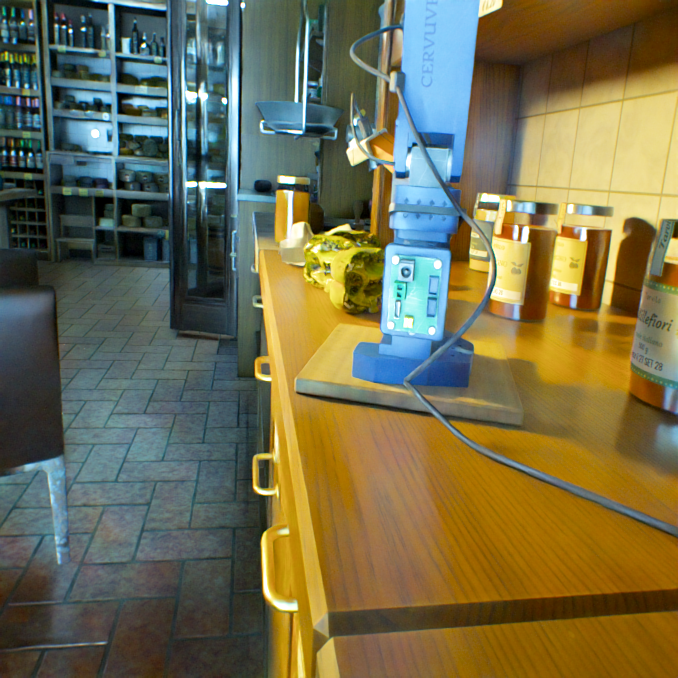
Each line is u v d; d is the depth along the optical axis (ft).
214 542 6.026
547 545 0.780
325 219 5.996
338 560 0.716
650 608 0.698
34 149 20.690
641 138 2.356
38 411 5.072
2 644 4.581
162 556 5.748
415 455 1.006
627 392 1.420
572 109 2.861
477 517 0.833
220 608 5.136
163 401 9.461
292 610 1.286
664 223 1.276
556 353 1.713
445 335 1.452
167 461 7.585
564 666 0.583
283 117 5.020
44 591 5.167
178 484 7.054
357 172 6.240
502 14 2.435
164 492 6.860
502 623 0.658
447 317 2.060
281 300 2.115
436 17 1.278
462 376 1.249
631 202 2.410
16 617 4.855
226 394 9.944
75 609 4.992
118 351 11.693
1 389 4.860
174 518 6.375
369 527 0.788
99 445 7.845
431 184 1.398
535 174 3.218
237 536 6.153
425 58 1.310
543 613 0.672
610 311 2.405
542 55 3.112
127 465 7.392
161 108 20.708
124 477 7.112
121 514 6.372
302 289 2.343
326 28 5.852
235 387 10.292
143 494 6.784
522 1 2.245
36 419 5.076
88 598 5.127
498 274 2.080
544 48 2.956
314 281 2.381
